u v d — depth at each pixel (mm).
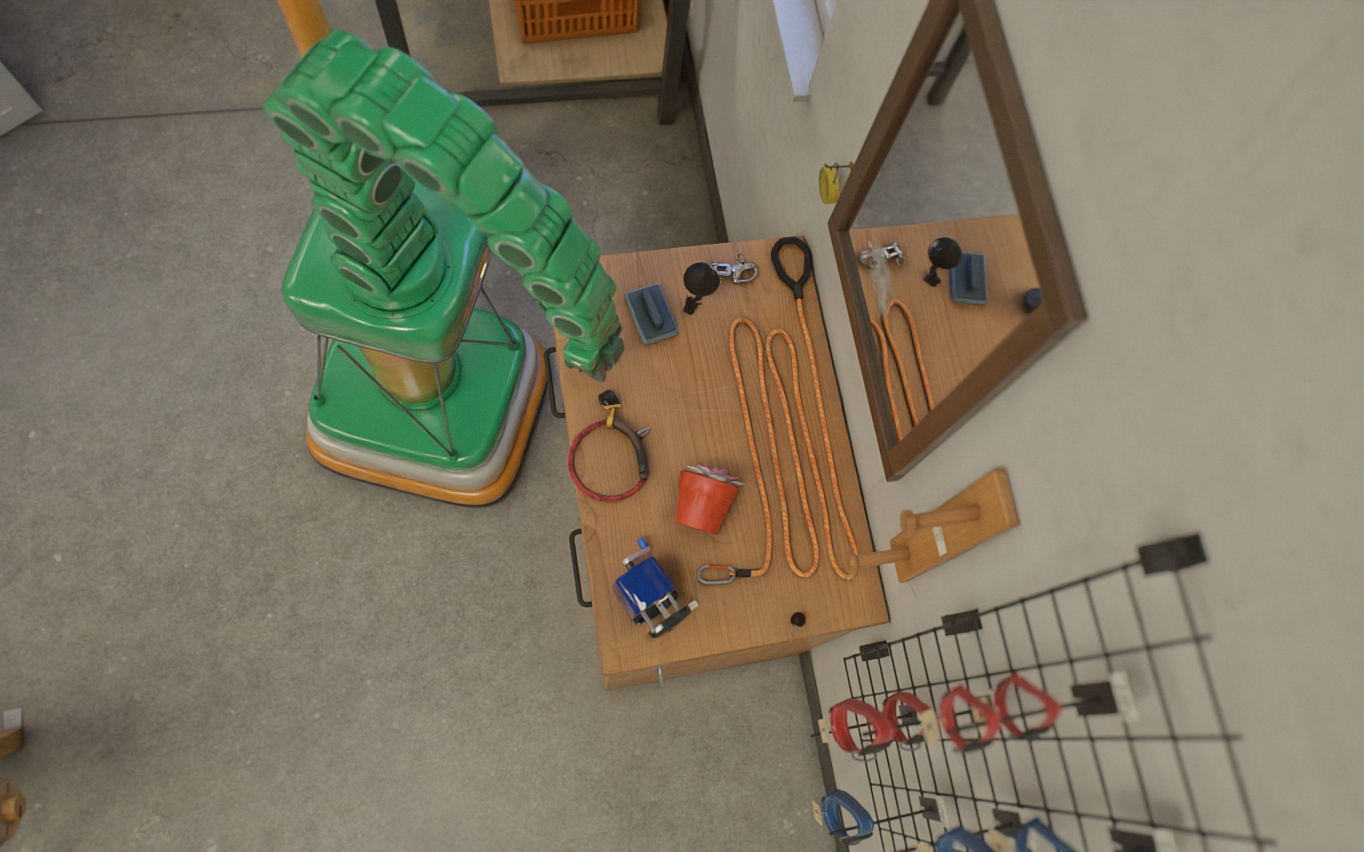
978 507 1283
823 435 1832
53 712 2200
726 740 2413
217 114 2677
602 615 1673
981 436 1290
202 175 2620
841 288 1783
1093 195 966
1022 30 1054
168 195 2589
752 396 1832
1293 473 755
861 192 1568
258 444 2441
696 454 1782
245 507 2392
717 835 2347
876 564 1554
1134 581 987
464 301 1805
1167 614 940
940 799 1461
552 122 2834
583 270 1365
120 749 2200
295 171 2665
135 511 2350
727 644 1693
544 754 2338
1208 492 856
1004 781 1368
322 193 1460
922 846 1103
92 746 2193
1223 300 805
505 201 1237
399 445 2241
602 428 1769
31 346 2422
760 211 2302
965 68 1167
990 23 1088
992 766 1402
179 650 2278
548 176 2782
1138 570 978
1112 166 929
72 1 2706
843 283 1688
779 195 2117
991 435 1261
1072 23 961
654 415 1791
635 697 2409
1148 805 921
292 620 2335
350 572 2387
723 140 2595
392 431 2248
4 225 2498
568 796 2319
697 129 2885
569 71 2674
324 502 2425
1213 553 861
